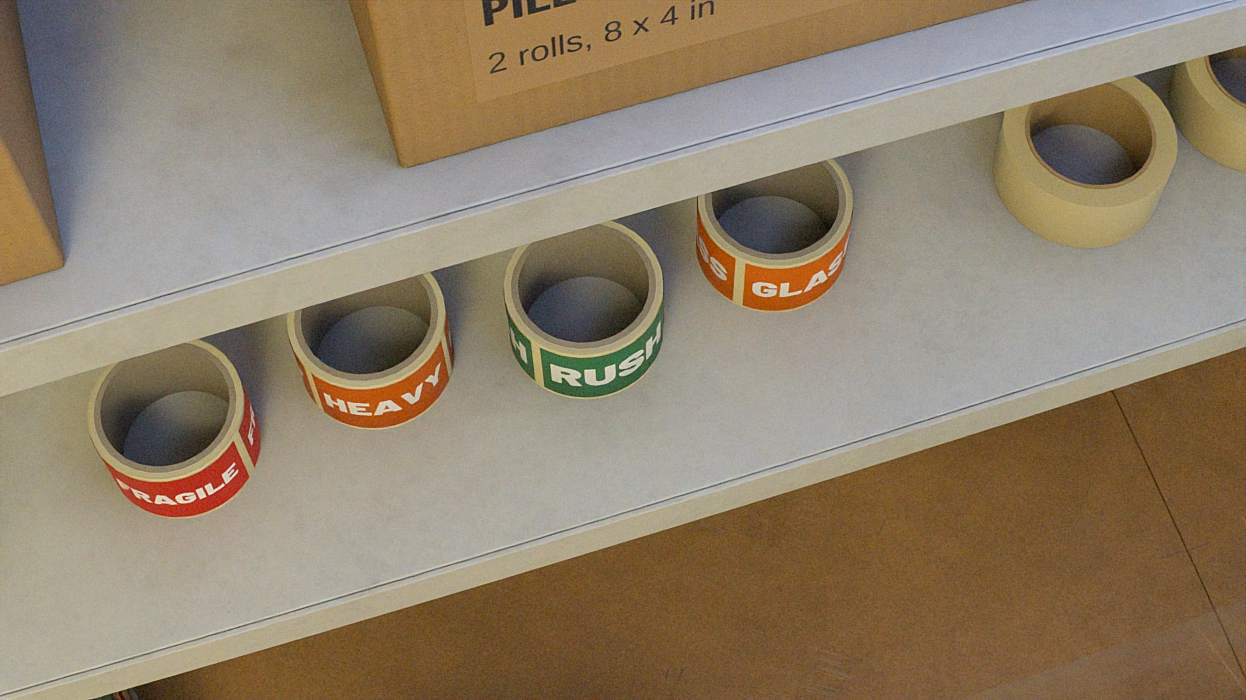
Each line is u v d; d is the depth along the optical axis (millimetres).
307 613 1108
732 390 1169
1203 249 1209
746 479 1142
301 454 1155
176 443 1160
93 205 813
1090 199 1172
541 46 772
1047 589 1740
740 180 850
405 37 741
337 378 1115
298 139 826
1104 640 1716
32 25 860
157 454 1157
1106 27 847
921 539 1766
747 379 1173
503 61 773
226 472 1114
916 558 1757
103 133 831
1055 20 849
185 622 1106
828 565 1756
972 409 1160
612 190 824
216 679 1715
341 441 1159
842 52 842
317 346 1185
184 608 1110
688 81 826
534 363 1151
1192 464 1794
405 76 762
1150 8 852
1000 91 853
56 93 841
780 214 1226
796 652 1718
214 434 1162
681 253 1214
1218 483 1784
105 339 799
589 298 1201
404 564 1121
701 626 1732
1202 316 1187
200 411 1170
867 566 1755
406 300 1187
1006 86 850
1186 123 1239
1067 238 1204
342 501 1140
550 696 1704
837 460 1157
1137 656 1708
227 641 1108
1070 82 864
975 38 845
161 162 823
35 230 769
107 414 1123
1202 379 1836
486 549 1125
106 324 790
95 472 1152
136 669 1103
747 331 1188
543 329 1191
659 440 1155
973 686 1699
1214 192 1229
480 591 1751
